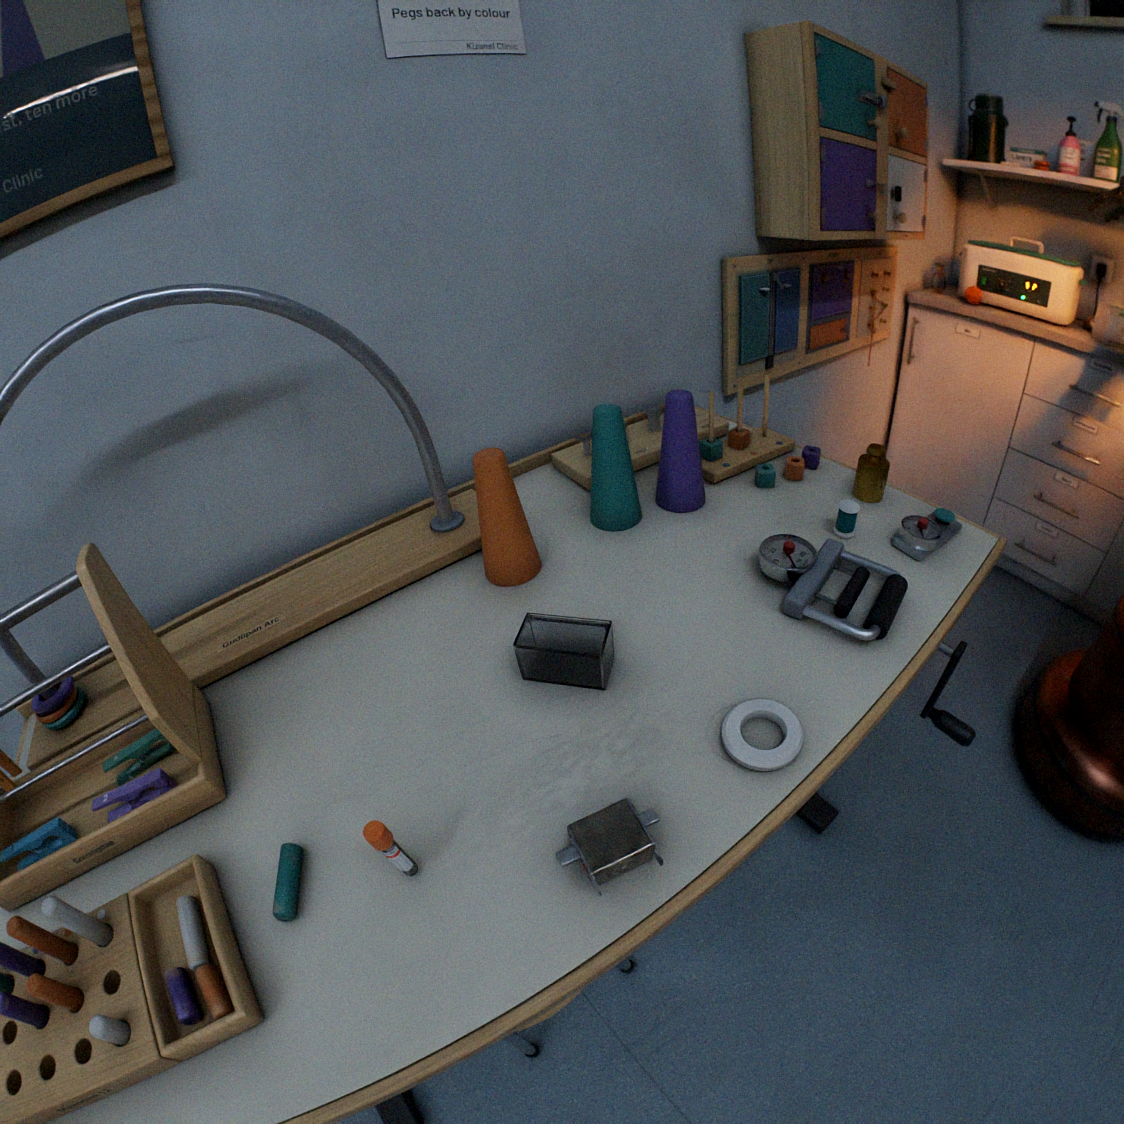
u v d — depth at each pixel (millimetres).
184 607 651
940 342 1392
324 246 557
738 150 819
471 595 625
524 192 664
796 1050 643
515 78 562
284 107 439
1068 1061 436
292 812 406
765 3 665
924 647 463
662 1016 746
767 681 468
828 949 786
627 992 795
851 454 1619
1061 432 1151
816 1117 532
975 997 613
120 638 354
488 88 553
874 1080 557
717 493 739
